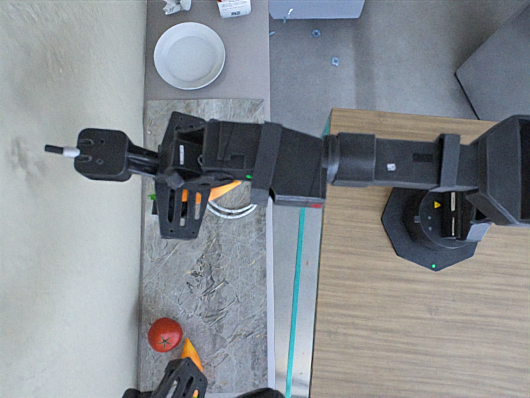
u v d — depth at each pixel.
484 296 0.722
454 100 1.758
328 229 0.739
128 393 0.333
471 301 0.721
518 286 0.725
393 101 1.758
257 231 0.728
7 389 0.378
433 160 0.313
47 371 0.432
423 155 0.313
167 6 0.763
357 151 0.307
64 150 0.324
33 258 0.407
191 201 0.403
